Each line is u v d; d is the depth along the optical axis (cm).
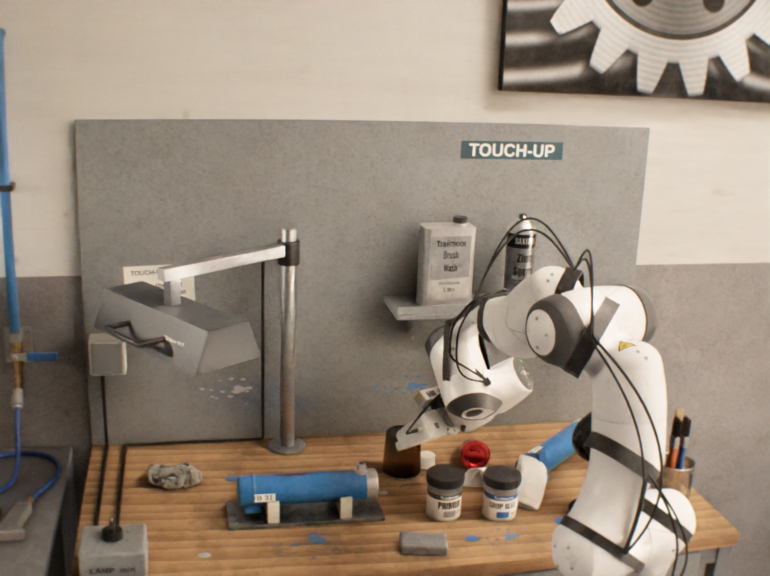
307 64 193.1
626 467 131.7
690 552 176.9
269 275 203.0
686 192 219.0
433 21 195.8
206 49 188.1
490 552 169.8
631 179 213.9
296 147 196.4
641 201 216.0
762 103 216.6
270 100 193.7
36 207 190.0
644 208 217.9
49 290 195.4
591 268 133.7
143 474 193.7
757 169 221.3
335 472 180.3
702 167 218.1
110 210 192.2
